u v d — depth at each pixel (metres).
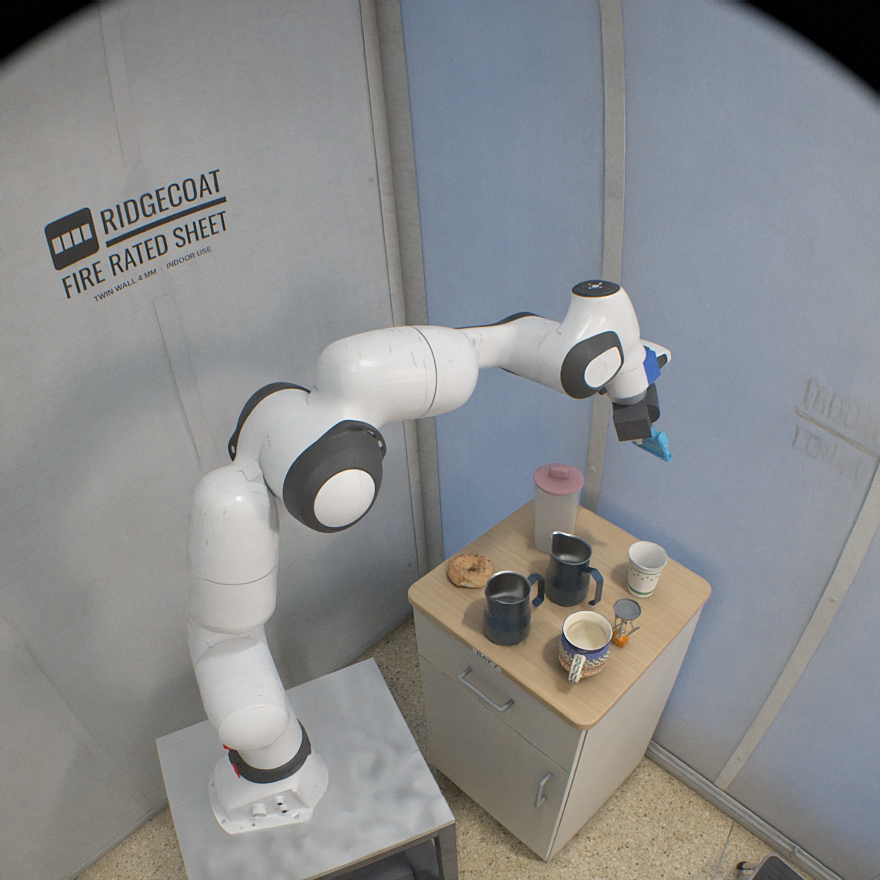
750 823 1.562
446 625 1.201
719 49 0.534
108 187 0.800
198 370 1.175
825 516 0.956
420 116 1.019
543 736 1.183
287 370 1.337
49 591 1.175
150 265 0.961
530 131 0.892
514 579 1.134
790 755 1.336
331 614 1.919
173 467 1.261
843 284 0.680
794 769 1.347
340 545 1.787
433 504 1.903
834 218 0.618
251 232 1.065
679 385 1.051
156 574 1.374
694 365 0.999
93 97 0.653
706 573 1.268
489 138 0.962
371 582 1.978
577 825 1.592
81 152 0.716
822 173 0.579
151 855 1.692
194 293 1.064
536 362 0.810
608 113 0.761
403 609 2.182
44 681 1.266
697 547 1.248
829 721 1.185
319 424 0.629
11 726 1.244
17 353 0.868
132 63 0.650
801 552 1.041
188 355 1.137
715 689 1.436
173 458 1.249
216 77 0.778
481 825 1.716
